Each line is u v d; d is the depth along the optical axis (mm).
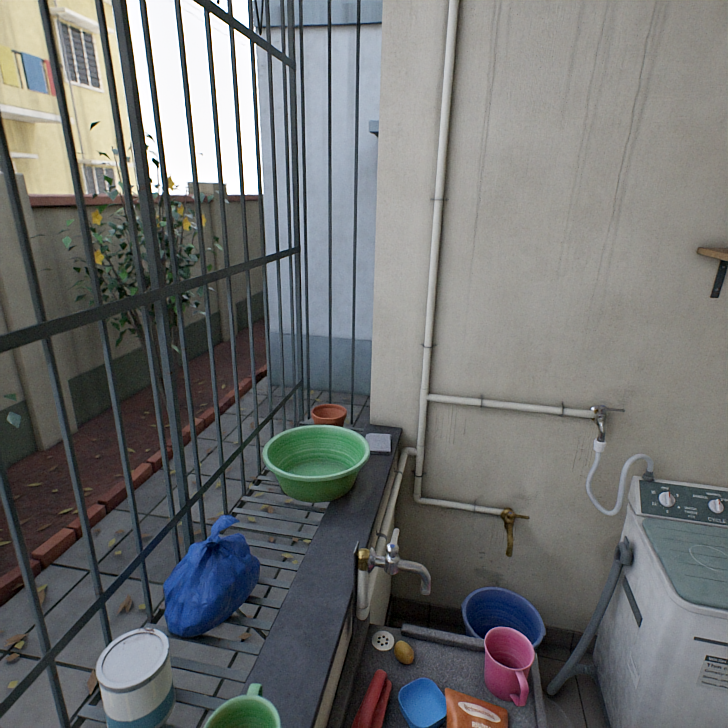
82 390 3806
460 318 1719
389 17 1461
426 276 1694
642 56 1371
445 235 1635
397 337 1791
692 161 1428
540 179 1521
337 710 1067
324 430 1649
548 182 1520
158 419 1017
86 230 776
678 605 1333
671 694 1412
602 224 1528
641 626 1523
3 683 1887
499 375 1760
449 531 2030
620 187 1485
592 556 1930
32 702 1821
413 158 1576
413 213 1633
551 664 2027
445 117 1490
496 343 1723
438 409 1854
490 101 1479
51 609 2205
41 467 3250
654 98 1396
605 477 1808
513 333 1698
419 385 1837
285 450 1595
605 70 1397
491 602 2031
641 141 1436
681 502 1647
